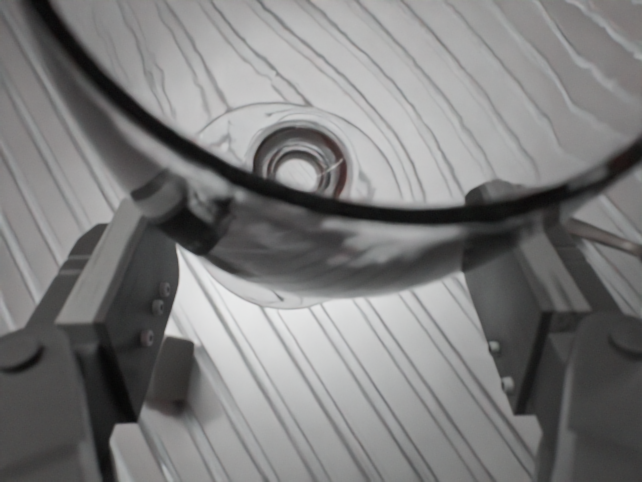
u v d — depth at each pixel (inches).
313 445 15.69
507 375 3.54
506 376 3.56
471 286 4.33
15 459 2.26
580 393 2.46
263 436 15.97
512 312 3.41
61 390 2.55
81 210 19.36
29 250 18.75
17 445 2.32
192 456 16.16
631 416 2.36
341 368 16.09
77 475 1.98
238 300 17.12
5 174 19.68
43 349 2.76
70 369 2.65
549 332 3.04
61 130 19.77
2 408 2.47
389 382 15.78
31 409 2.46
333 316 16.51
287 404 16.09
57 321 2.98
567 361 2.84
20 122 20.14
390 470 15.20
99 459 3.07
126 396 3.32
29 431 2.37
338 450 15.54
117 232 3.67
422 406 15.48
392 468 15.20
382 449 15.36
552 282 3.14
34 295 18.49
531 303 3.10
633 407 2.39
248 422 16.14
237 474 15.83
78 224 18.74
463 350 15.67
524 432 14.90
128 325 3.35
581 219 16.05
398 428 15.88
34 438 2.34
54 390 2.55
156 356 3.89
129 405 3.37
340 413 15.83
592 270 3.47
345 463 15.43
